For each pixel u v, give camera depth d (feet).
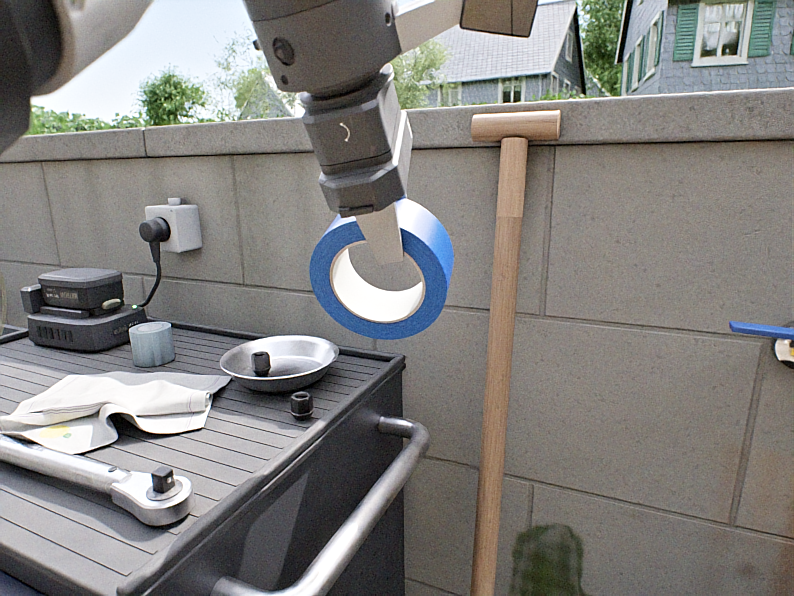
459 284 2.302
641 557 2.253
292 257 2.652
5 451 1.492
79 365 2.346
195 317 3.058
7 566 1.279
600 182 1.958
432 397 2.504
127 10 0.499
